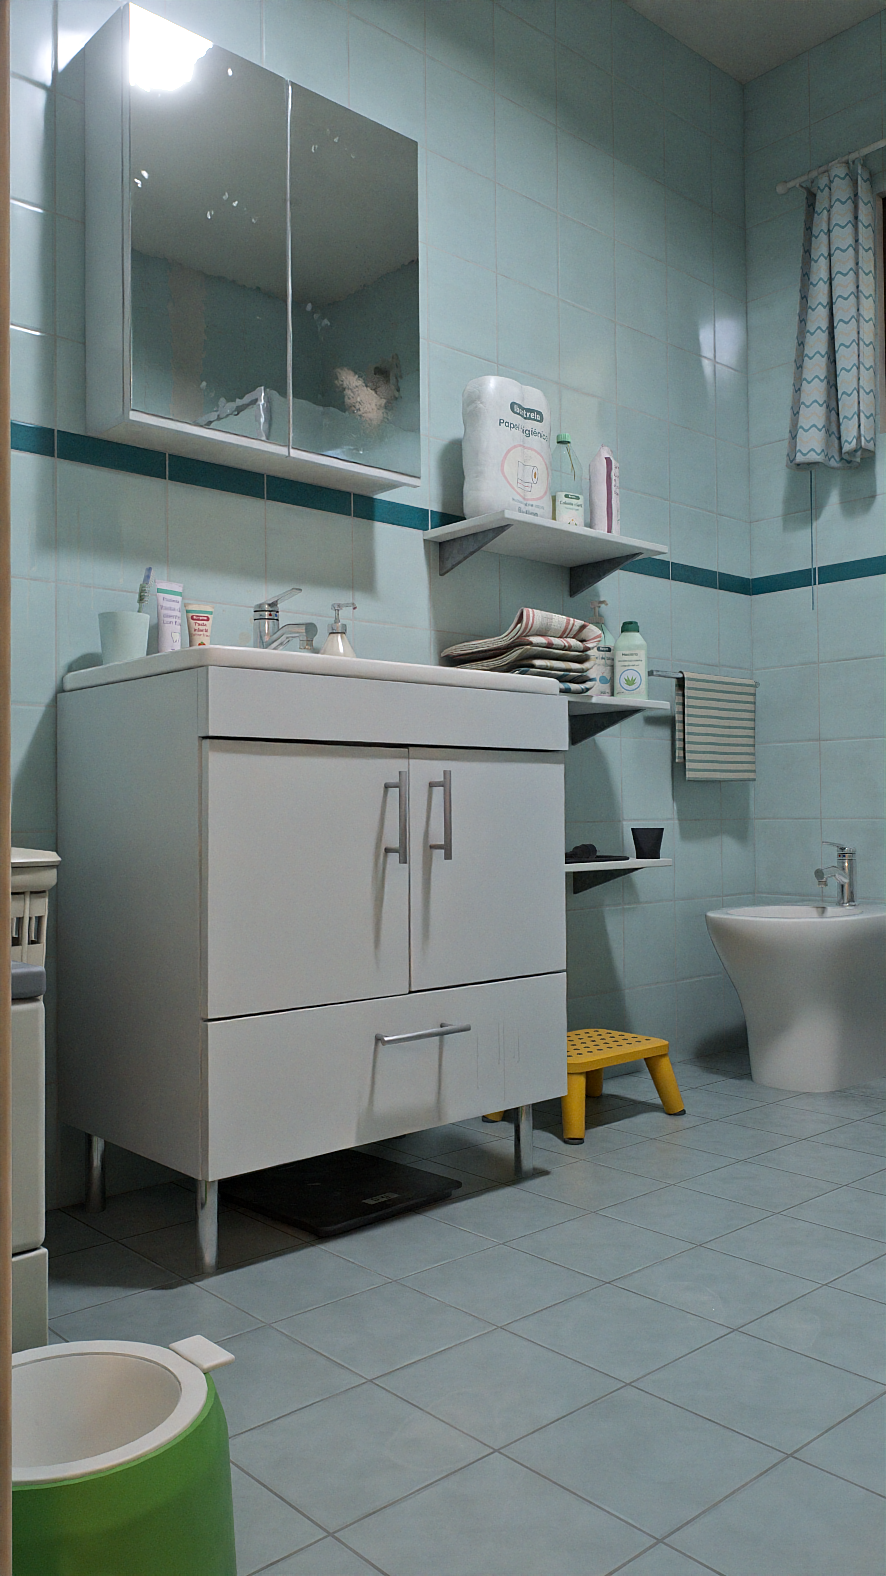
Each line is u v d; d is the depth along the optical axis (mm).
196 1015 1604
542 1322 1472
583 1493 1101
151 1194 1984
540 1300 1538
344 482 2279
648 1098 2616
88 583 1977
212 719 1590
